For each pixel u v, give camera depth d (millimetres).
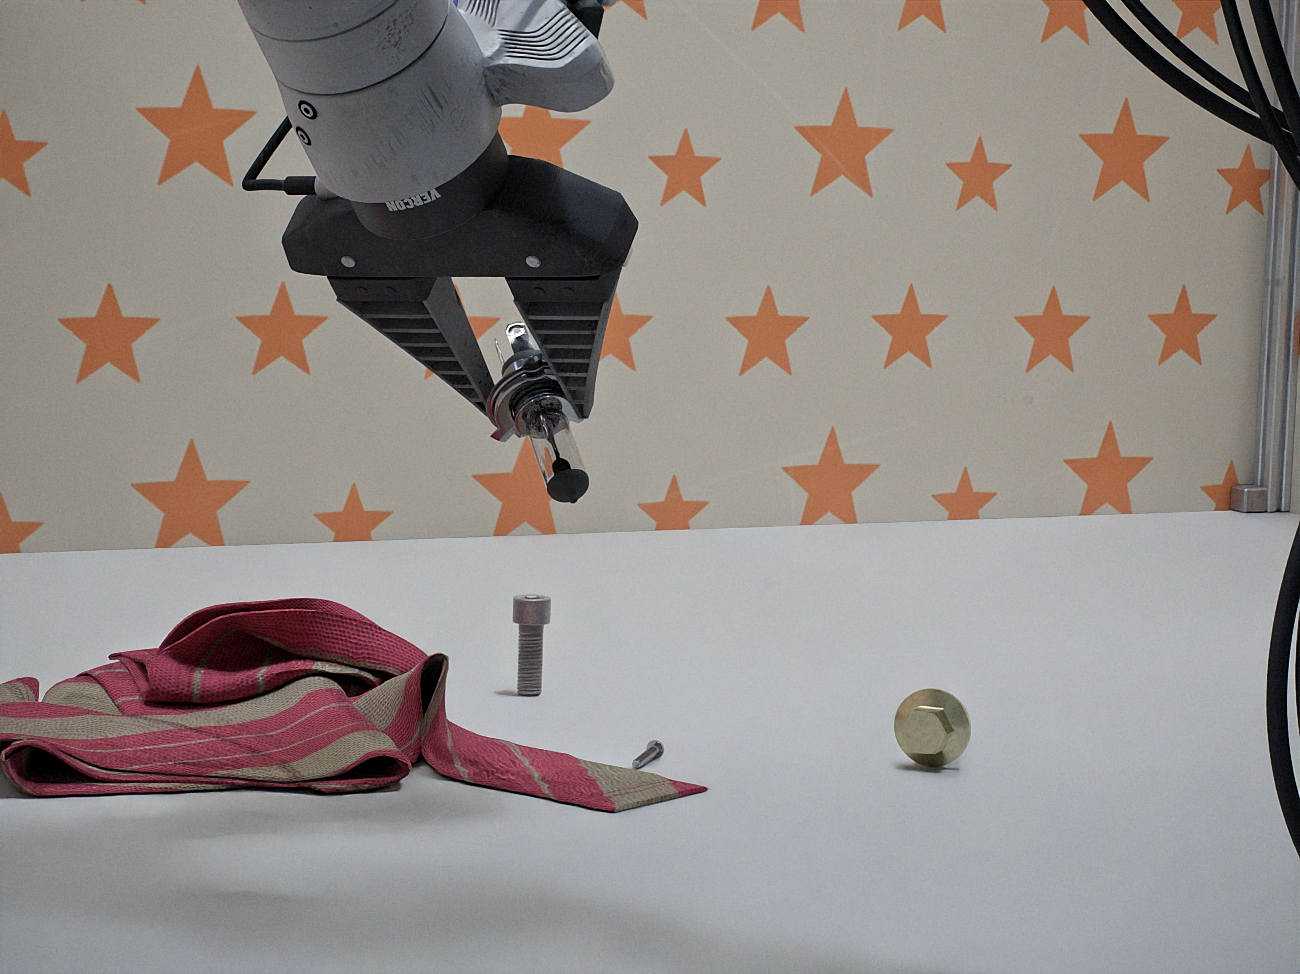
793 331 2185
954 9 2212
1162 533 2224
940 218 2227
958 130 2225
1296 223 2341
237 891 1162
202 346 1999
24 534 1962
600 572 1960
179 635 1470
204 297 1996
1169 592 1954
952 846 1268
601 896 1171
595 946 1103
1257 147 2339
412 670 1403
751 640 1733
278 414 2027
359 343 2045
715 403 2165
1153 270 2311
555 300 1274
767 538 2134
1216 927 1156
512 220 1237
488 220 1240
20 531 1961
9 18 1921
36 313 1950
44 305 1951
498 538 2093
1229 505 2366
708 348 2158
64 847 1219
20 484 1958
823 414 2203
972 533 2192
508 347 2092
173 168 1977
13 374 1948
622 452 2138
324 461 2044
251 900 1149
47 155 1941
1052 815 1329
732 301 2161
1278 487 2365
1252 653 1743
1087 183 2277
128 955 1072
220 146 1989
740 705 1547
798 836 1277
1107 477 2314
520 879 1193
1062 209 2270
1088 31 2263
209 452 2009
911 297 2224
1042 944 1125
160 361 1988
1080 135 2270
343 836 1252
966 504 2263
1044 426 2285
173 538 2005
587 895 1172
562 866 1215
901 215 2212
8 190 1933
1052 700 1586
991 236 2247
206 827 1259
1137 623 1832
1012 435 2274
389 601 1824
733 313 2163
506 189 1243
